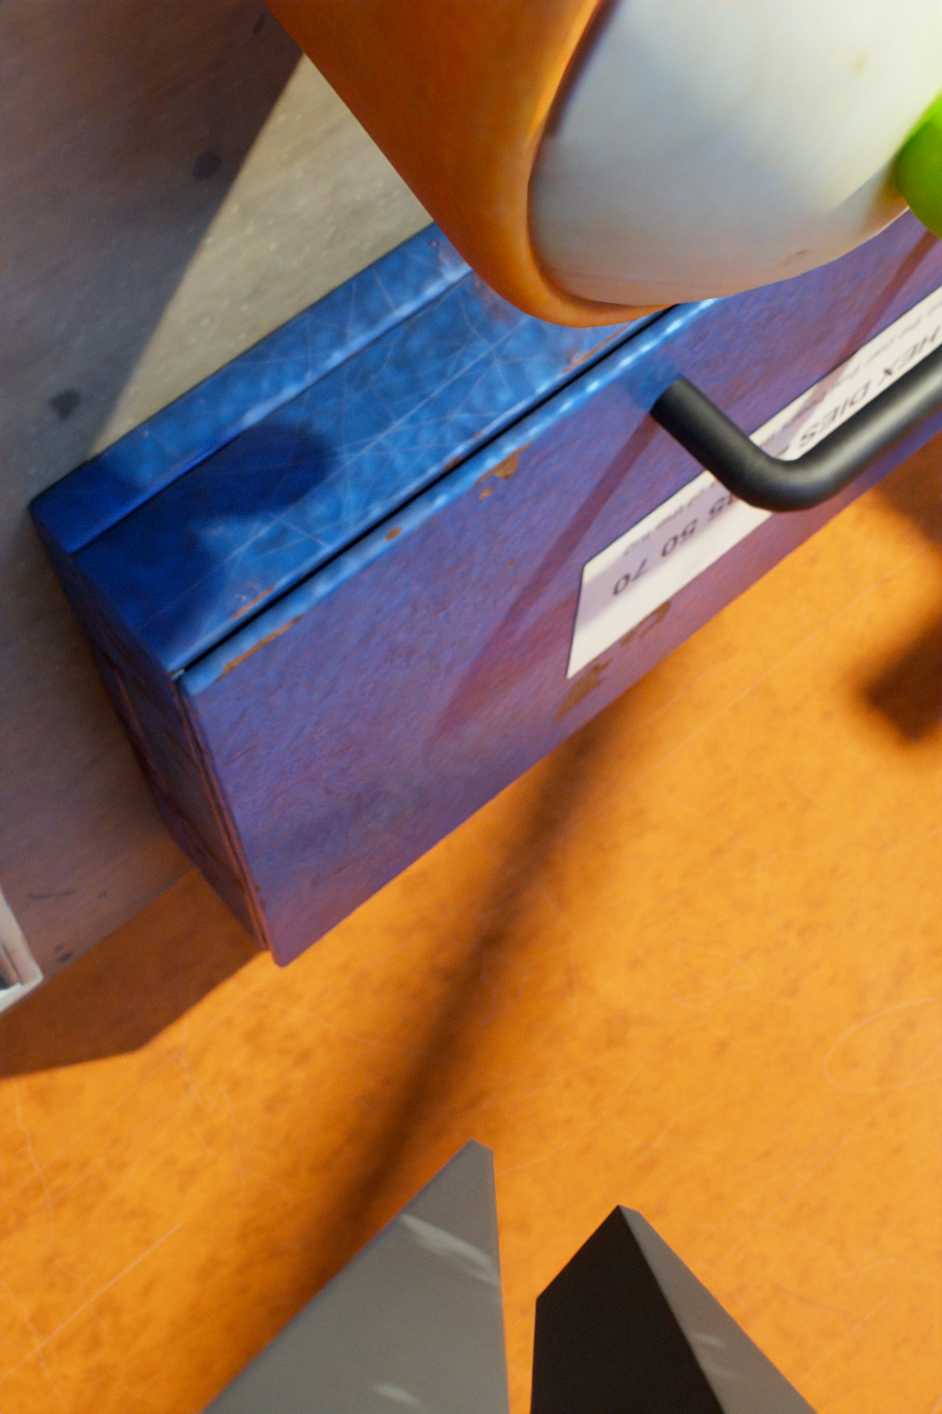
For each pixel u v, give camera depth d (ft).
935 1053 1.387
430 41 0.456
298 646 0.837
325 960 1.404
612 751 1.486
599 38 0.433
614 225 0.483
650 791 1.472
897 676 1.523
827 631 1.539
